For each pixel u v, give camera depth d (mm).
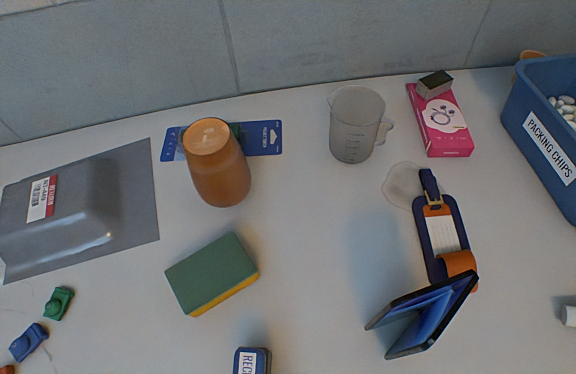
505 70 610
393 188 471
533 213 438
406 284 397
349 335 368
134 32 441
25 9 375
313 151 511
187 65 511
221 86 562
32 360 355
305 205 462
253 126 543
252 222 451
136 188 487
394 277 402
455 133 488
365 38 525
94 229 430
